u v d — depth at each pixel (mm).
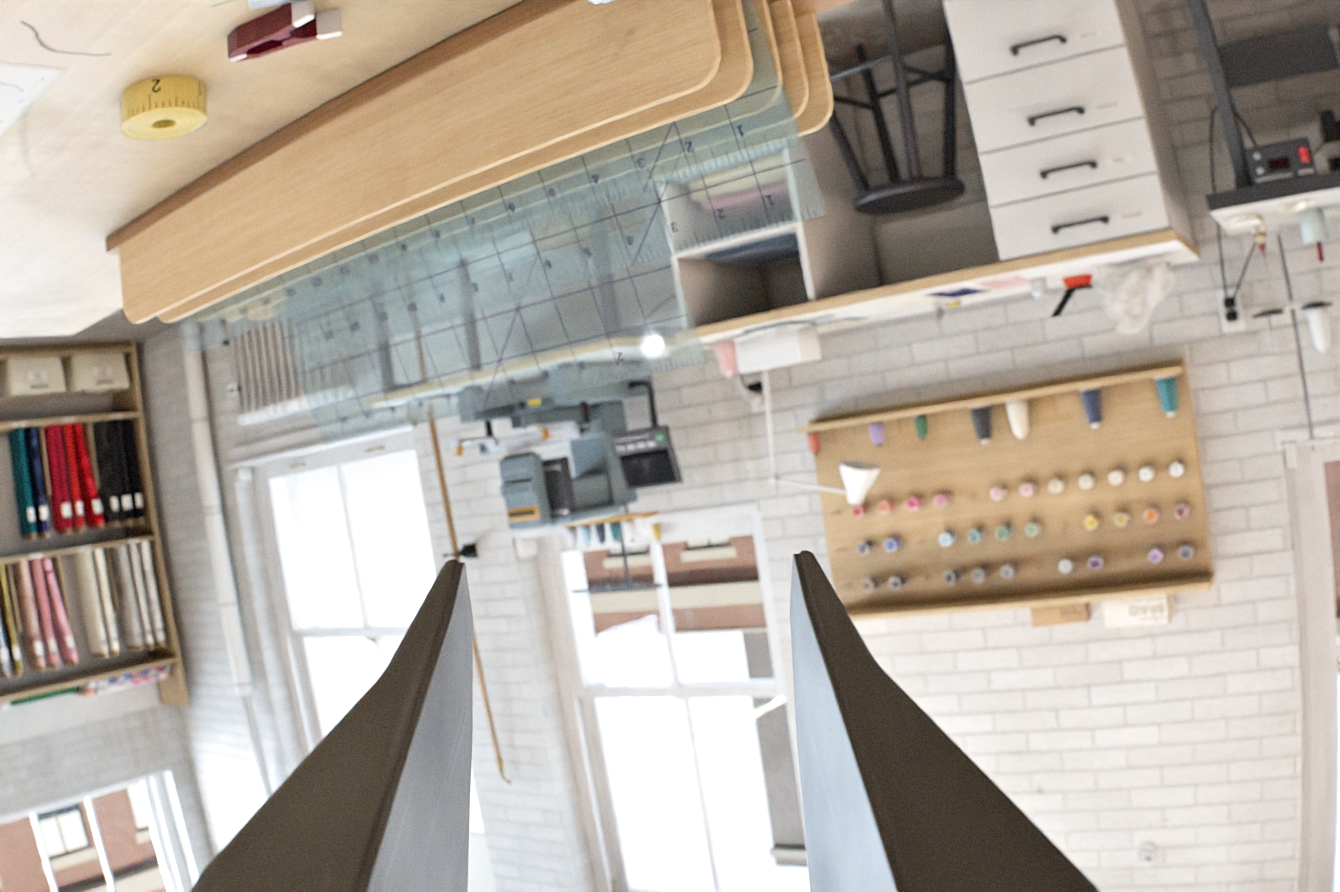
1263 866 2749
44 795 5077
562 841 4271
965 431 3180
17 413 5294
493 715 4415
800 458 3547
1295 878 2689
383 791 119
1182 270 2813
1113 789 3024
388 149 491
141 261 627
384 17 430
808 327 3211
